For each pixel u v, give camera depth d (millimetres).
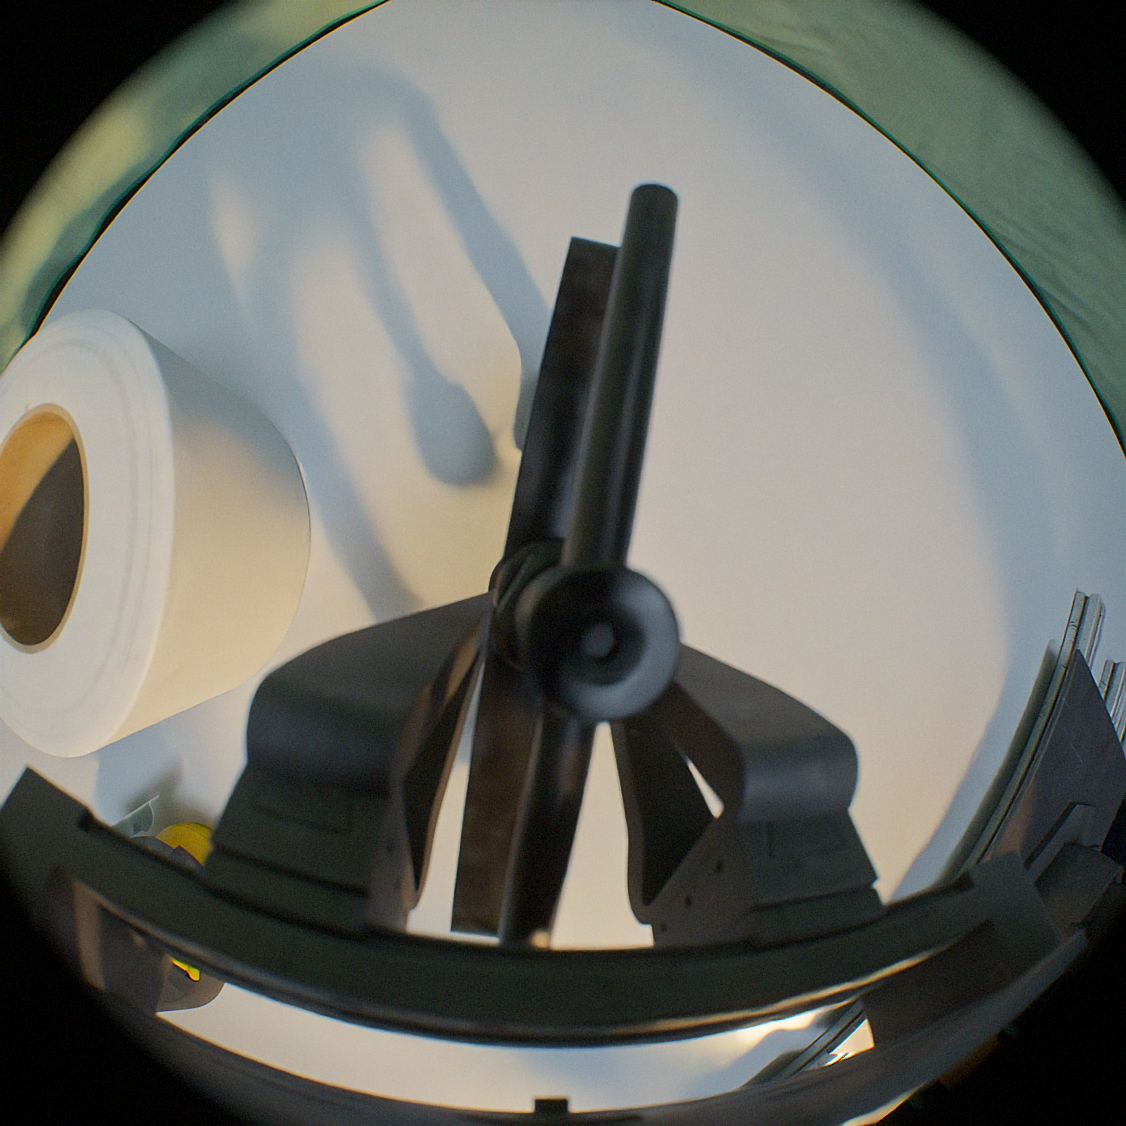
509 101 219
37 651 86
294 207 200
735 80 244
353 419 206
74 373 90
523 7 222
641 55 234
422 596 209
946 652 250
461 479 212
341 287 205
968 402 260
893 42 172
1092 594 260
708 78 241
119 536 94
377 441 207
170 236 187
